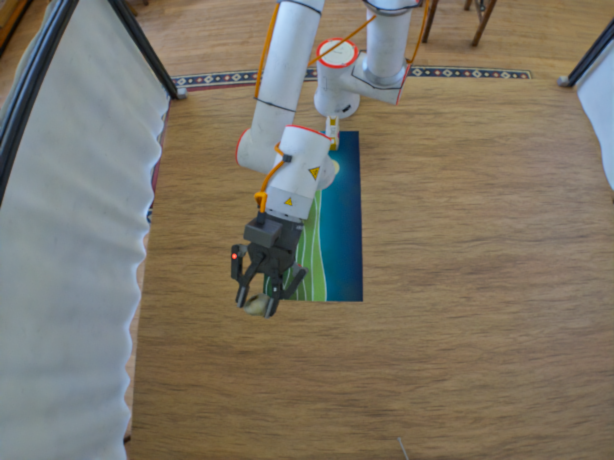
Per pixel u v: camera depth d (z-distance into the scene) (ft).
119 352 2.787
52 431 1.897
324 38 7.261
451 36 6.994
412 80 3.640
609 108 2.982
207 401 2.776
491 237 3.001
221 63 7.302
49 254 2.095
